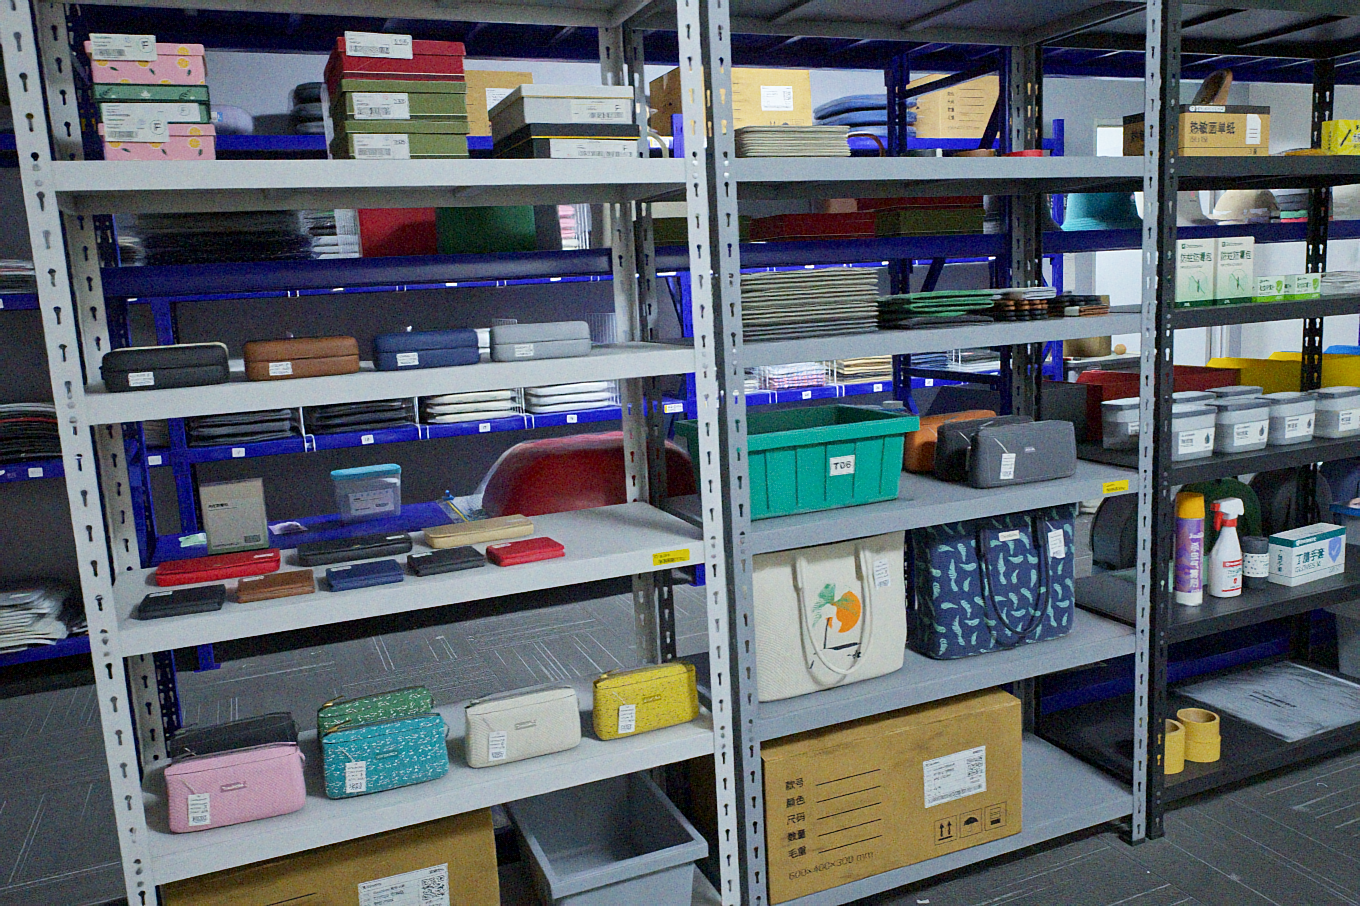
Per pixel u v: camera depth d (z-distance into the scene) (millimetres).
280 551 1952
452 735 1966
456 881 1855
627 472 2216
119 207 1782
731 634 1935
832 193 2307
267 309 4314
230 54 4144
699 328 1806
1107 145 7294
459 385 1660
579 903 1877
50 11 1720
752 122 4485
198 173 1481
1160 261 2200
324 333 4411
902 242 2423
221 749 1763
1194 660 2972
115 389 1504
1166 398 2593
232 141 3682
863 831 2081
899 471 2094
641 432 2201
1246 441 2425
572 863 2204
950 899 2216
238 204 1853
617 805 2280
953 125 4872
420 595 1679
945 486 2219
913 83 4987
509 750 1822
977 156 2048
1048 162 2050
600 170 1705
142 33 2182
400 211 2339
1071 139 5792
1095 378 3130
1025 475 2186
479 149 4020
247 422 3898
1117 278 7148
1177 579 2482
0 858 2592
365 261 1972
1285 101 6051
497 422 4174
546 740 1845
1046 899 2198
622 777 2282
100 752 3188
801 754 2003
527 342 1729
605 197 2109
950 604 2182
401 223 2341
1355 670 3304
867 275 1999
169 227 1908
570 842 2242
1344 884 2195
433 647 3982
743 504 1882
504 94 4159
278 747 1682
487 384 1678
